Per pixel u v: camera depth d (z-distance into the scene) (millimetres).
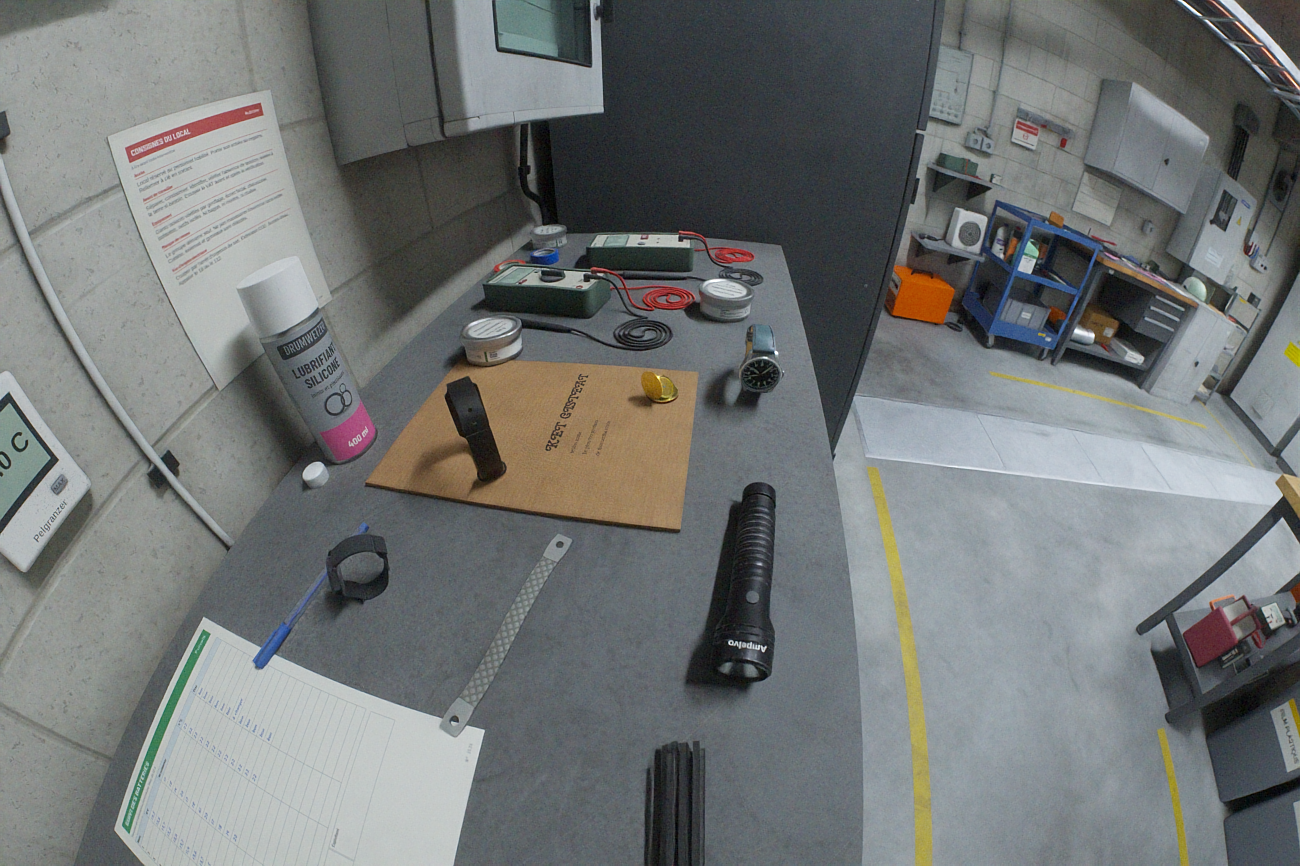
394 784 177
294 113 275
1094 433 1719
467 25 270
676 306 597
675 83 678
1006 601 1104
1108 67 1193
